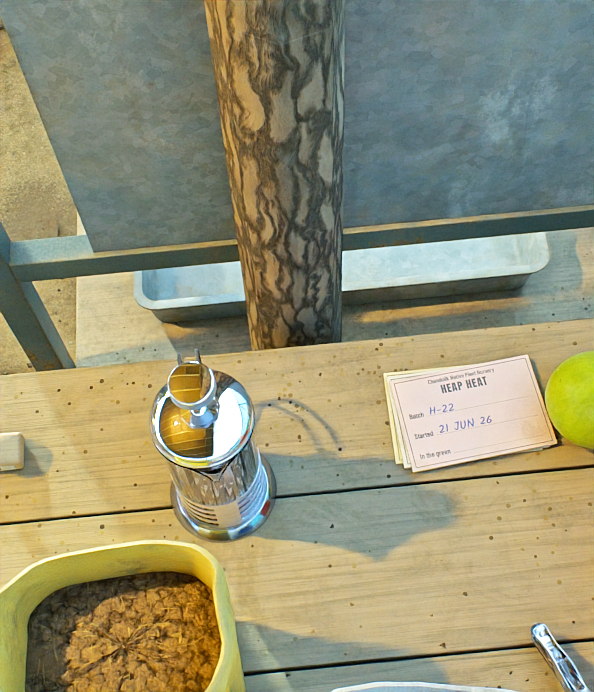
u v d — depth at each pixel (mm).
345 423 889
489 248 1349
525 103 887
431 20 790
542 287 1324
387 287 1255
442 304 1319
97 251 1031
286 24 614
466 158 949
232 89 679
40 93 823
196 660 669
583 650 795
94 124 862
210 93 841
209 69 816
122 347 1308
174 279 1346
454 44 815
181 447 706
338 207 837
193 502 793
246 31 625
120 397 909
